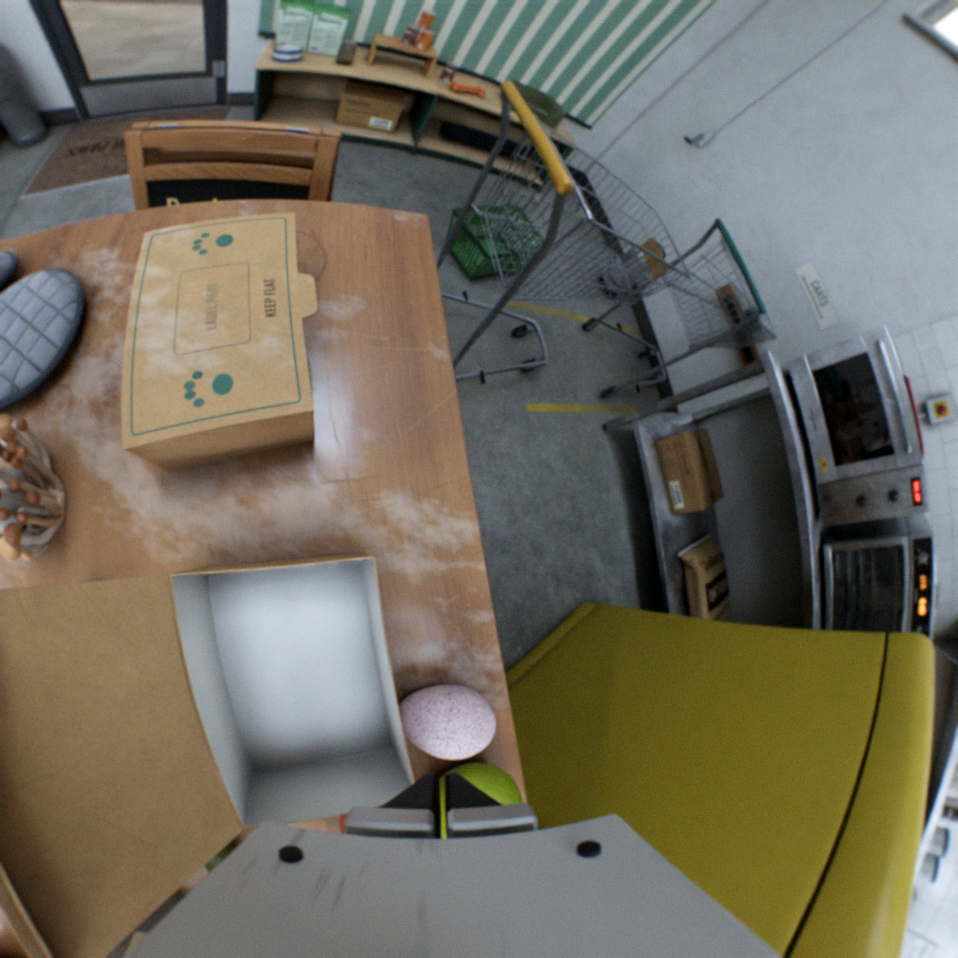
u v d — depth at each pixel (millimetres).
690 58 961
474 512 299
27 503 105
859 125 493
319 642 223
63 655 67
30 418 132
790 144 835
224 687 178
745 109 929
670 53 964
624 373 1877
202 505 203
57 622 69
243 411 168
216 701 157
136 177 325
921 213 453
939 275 484
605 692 882
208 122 322
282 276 188
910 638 356
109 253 171
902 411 534
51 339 130
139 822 63
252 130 364
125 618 104
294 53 712
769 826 287
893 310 726
